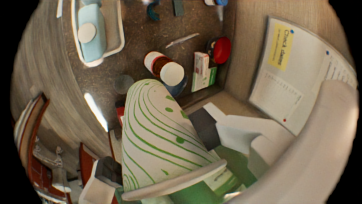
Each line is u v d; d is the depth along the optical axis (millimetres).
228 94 546
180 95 482
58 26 318
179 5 248
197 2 277
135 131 62
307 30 120
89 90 239
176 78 235
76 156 1057
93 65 216
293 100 258
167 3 236
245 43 366
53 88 555
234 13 319
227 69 489
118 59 256
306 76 189
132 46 260
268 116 374
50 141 622
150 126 63
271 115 362
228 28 379
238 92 498
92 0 79
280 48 243
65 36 118
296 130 260
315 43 114
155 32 275
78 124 949
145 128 62
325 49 84
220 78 542
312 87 176
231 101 501
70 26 114
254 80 386
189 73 443
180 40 322
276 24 212
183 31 322
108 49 219
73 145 970
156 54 265
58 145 753
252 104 433
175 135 59
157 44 301
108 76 261
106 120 323
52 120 627
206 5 299
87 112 989
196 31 349
